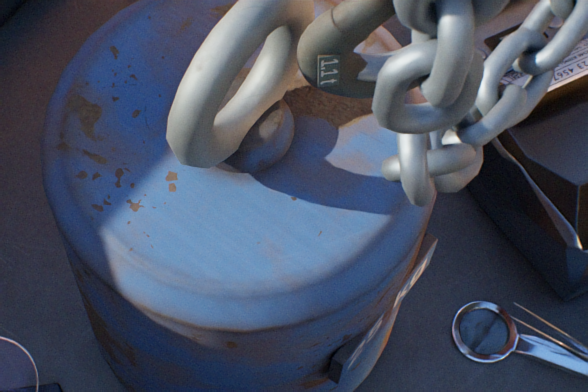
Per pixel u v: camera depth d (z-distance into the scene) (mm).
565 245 578
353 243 446
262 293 438
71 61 486
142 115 466
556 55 317
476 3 205
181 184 454
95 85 471
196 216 449
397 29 691
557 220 578
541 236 595
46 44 682
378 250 449
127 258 443
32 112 664
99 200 451
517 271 632
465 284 628
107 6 693
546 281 630
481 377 608
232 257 443
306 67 401
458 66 206
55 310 617
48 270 626
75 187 453
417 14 202
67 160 458
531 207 590
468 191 650
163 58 477
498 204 620
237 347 461
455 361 611
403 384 605
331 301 446
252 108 451
